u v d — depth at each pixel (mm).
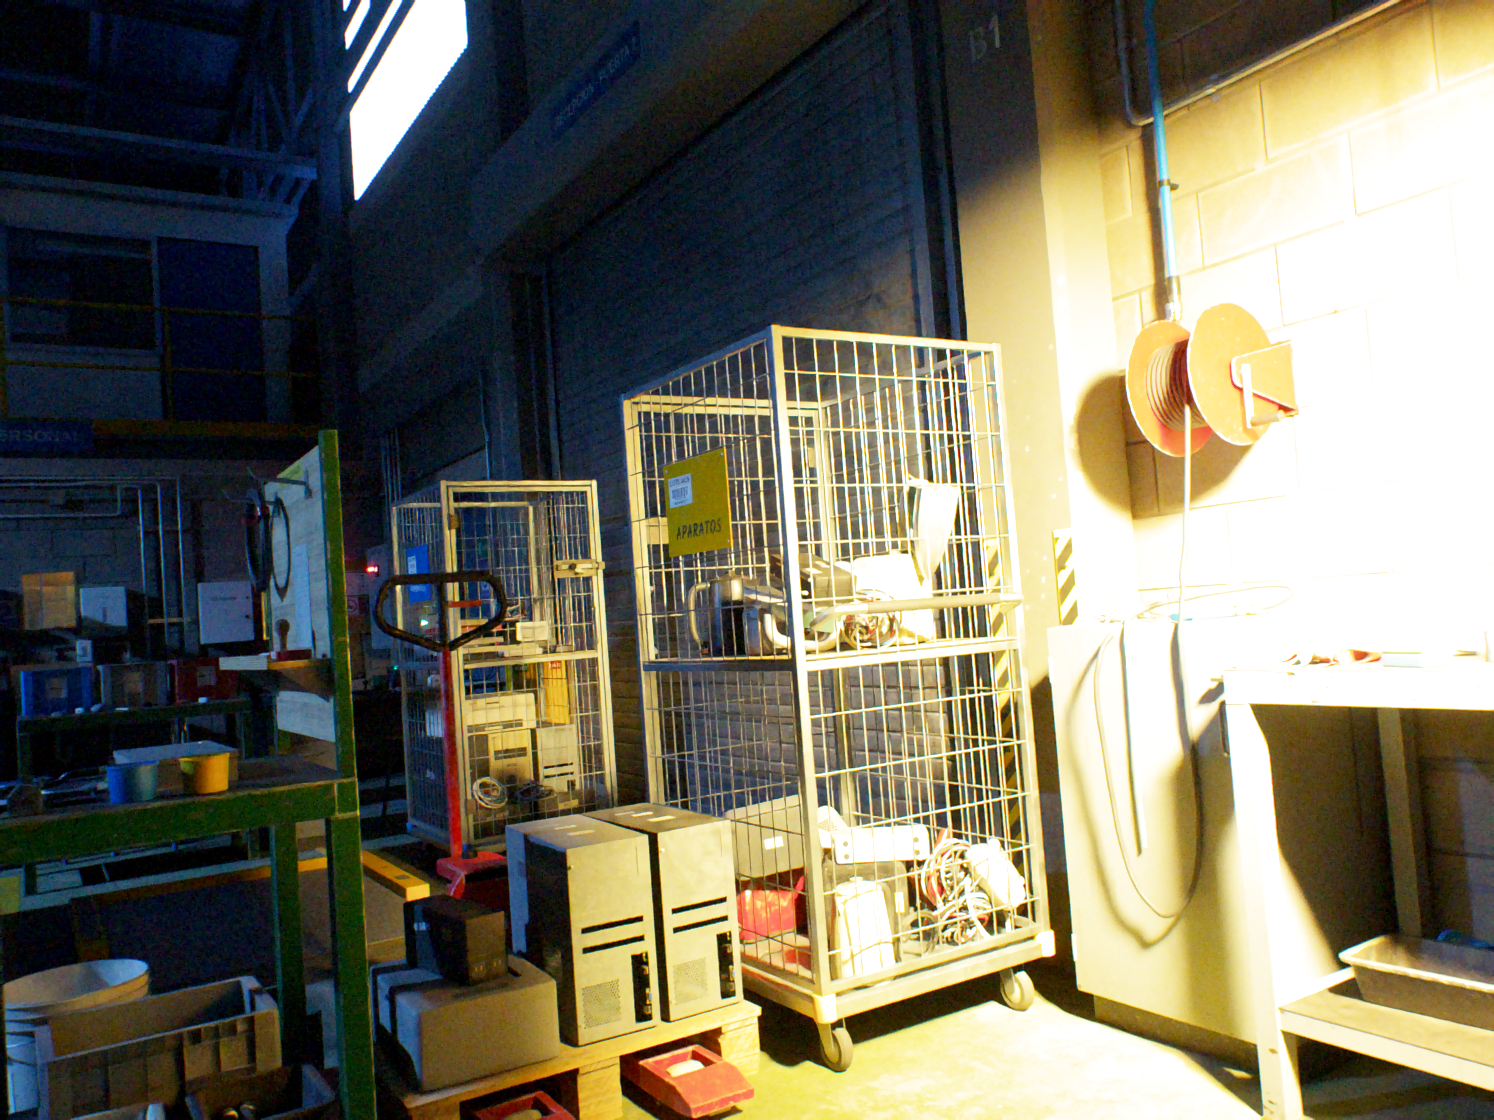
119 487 8669
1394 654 2035
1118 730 2666
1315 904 2440
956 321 3685
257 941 4062
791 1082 2578
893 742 3973
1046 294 3121
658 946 2619
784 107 4396
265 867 5130
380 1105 2445
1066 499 3089
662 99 4513
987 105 3282
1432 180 2470
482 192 6057
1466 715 2452
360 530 9624
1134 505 3164
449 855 5559
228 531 9095
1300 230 2729
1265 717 2402
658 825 2700
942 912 2883
